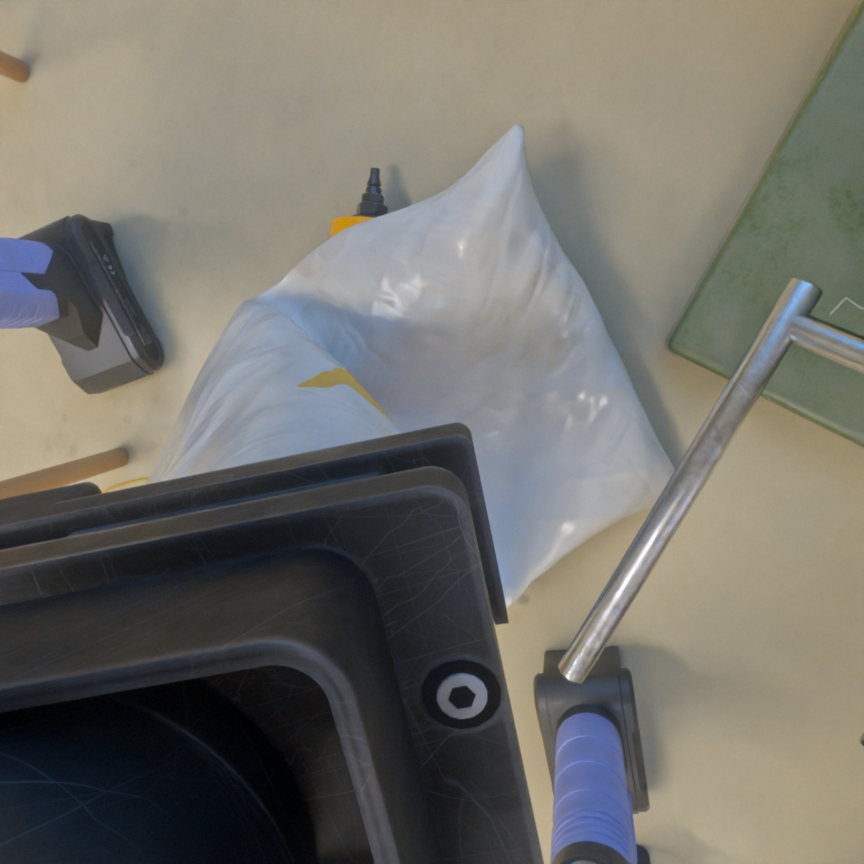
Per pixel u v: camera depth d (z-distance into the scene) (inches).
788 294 8.04
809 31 12.86
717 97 13.34
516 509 14.35
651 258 14.04
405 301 12.52
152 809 2.36
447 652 2.95
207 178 15.66
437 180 14.64
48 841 2.08
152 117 15.69
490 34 13.97
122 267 16.43
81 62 15.82
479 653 2.94
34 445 17.73
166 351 16.55
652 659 15.37
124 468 17.30
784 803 15.29
